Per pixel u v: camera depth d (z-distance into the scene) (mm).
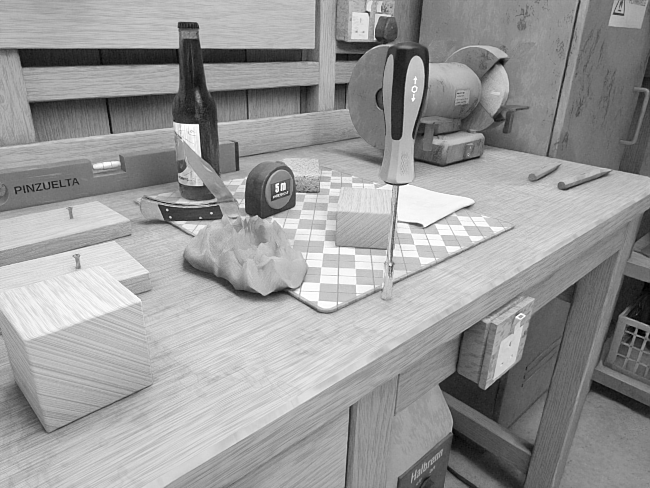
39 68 718
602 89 1161
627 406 1669
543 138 1097
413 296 483
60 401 306
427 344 449
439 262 557
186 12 822
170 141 870
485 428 1306
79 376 309
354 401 393
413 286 502
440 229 641
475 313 501
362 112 942
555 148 1086
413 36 1317
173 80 859
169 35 815
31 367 287
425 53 380
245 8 893
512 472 1400
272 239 496
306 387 355
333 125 1130
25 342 280
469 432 1350
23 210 669
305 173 762
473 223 666
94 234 569
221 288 486
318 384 359
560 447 1145
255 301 465
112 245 524
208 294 474
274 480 392
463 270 540
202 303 458
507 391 1370
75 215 602
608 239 862
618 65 1184
